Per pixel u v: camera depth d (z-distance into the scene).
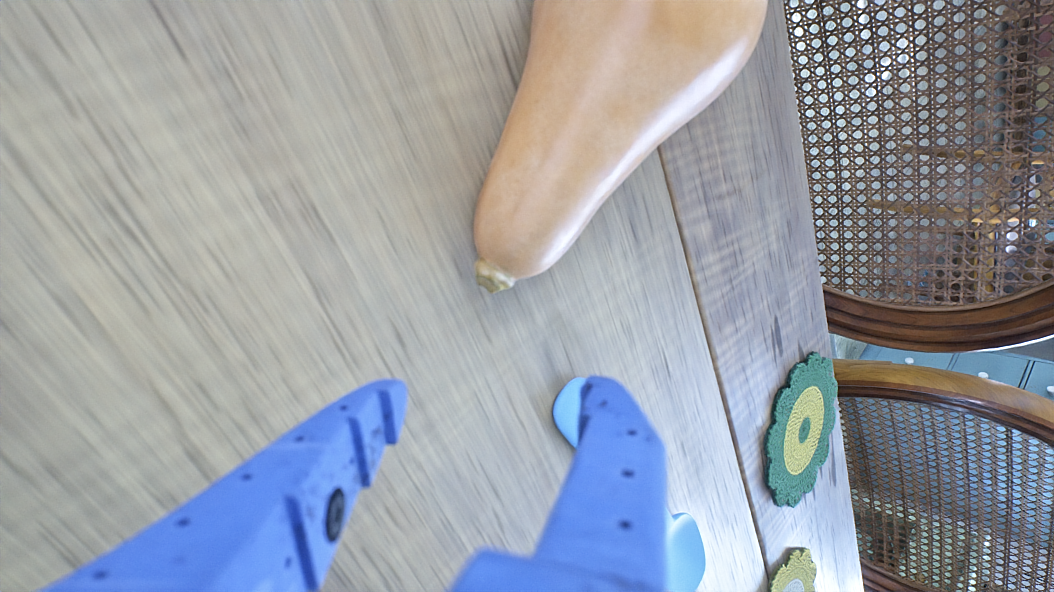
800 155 0.343
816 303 0.386
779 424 0.365
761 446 0.362
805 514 0.423
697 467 0.316
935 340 0.585
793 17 1.899
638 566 0.066
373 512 0.188
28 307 0.125
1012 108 0.484
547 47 0.169
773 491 0.378
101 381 0.135
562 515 0.075
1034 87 0.469
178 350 0.145
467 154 0.193
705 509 0.328
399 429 0.114
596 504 0.077
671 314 0.281
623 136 0.169
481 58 0.191
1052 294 0.518
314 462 0.088
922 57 2.711
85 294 0.131
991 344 0.557
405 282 0.184
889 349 2.647
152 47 0.133
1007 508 0.691
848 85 0.542
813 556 0.445
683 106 0.172
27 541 0.131
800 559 0.418
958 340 0.573
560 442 0.241
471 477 0.213
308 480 0.084
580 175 0.170
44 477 0.131
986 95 0.490
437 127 0.184
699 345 0.301
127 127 0.132
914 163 0.546
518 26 0.199
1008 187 0.513
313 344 0.167
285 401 0.164
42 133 0.123
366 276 0.175
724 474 0.337
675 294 0.281
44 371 0.128
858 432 0.739
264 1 0.147
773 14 0.303
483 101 0.194
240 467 0.087
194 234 0.144
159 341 0.142
